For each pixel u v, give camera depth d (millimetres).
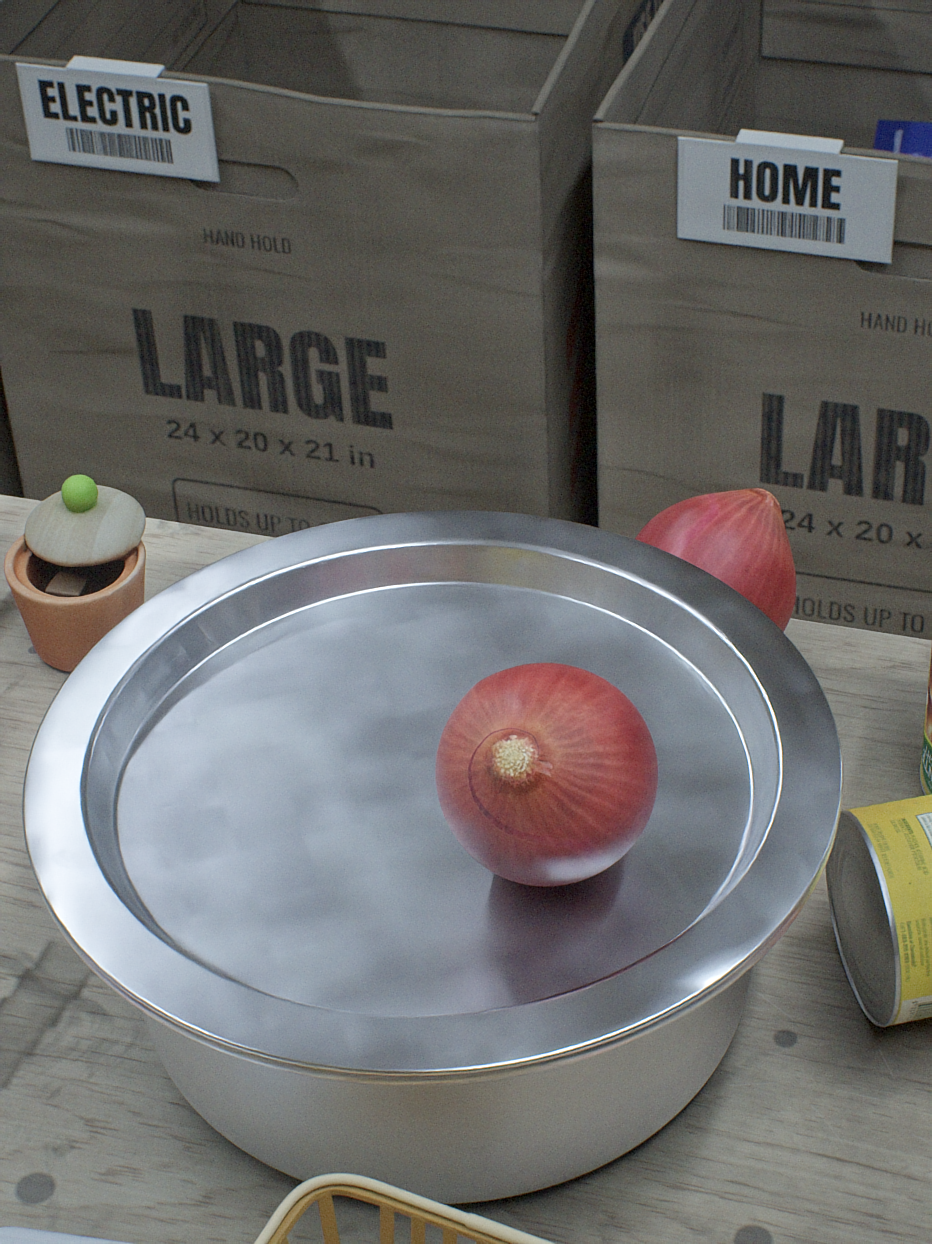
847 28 2639
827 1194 883
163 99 2179
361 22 2805
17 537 1179
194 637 950
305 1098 842
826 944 970
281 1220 784
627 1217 880
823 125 2721
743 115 2679
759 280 2123
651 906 849
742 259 2116
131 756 915
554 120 2144
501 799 806
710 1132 906
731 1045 935
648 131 2071
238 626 961
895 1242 867
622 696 835
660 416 2237
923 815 912
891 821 910
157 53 2639
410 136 2136
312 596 973
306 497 2411
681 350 2188
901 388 2147
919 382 2138
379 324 2262
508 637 955
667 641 948
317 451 2374
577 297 2311
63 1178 903
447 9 2762
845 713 1065
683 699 925
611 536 976
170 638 943
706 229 2103
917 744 1050
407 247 2204
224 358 2338
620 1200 885
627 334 2194
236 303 2295
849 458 2206
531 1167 861
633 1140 879
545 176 2139
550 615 963
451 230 2180
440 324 2243
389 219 2192
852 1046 932
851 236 2068
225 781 903
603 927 843
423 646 953
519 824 808
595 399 2438
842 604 2304
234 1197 894
